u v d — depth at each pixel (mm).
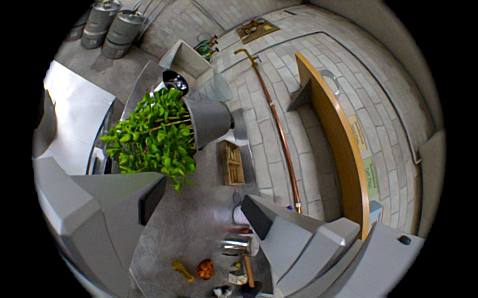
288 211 51
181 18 729
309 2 502
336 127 293
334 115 278
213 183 418
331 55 438
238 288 275
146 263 121
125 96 768
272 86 624
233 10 777
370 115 316
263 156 582
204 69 929
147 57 1009
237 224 453
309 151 472
